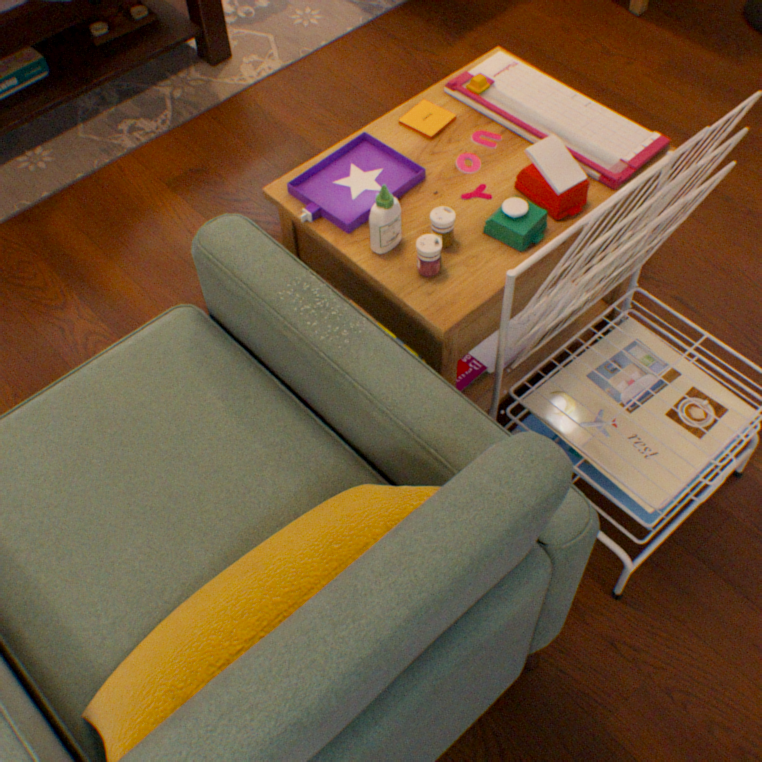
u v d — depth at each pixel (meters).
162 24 2.626
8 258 2.284
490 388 1.836
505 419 1.968
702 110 2.559
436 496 0.940
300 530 1.148
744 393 1.994
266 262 1.443
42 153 2.503
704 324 2.109
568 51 2.734
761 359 2.047
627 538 1.798
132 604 1.272
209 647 0.998
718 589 1.732
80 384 1.498
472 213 1.550
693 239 2.269
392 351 1.338
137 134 2.541
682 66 2.679
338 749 1.011
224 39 2.676
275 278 1.423
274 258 1.449
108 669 1.220
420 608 0.865
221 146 2.516
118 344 1.561
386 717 1.035
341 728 0.986
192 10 2.594
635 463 1.593
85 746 1.170
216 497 1.370
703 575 1.749
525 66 1.766
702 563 1.764
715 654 1.659
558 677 1.641
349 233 1.529
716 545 1.785
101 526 1.347
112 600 1.276
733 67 2.670
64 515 1.358
